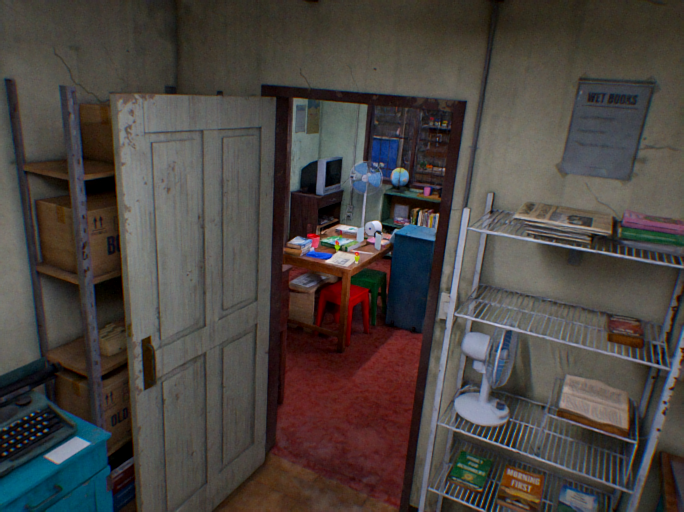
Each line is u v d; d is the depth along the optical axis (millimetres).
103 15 2180
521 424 2015
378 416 3501
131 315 1900
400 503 2625
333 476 2941
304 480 2897
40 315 2175
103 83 2244
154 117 1796
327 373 3969
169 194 1935
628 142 1784
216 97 2030
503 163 1989
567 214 1751
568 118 1850
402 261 4629
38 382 2005
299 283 4487
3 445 1763
